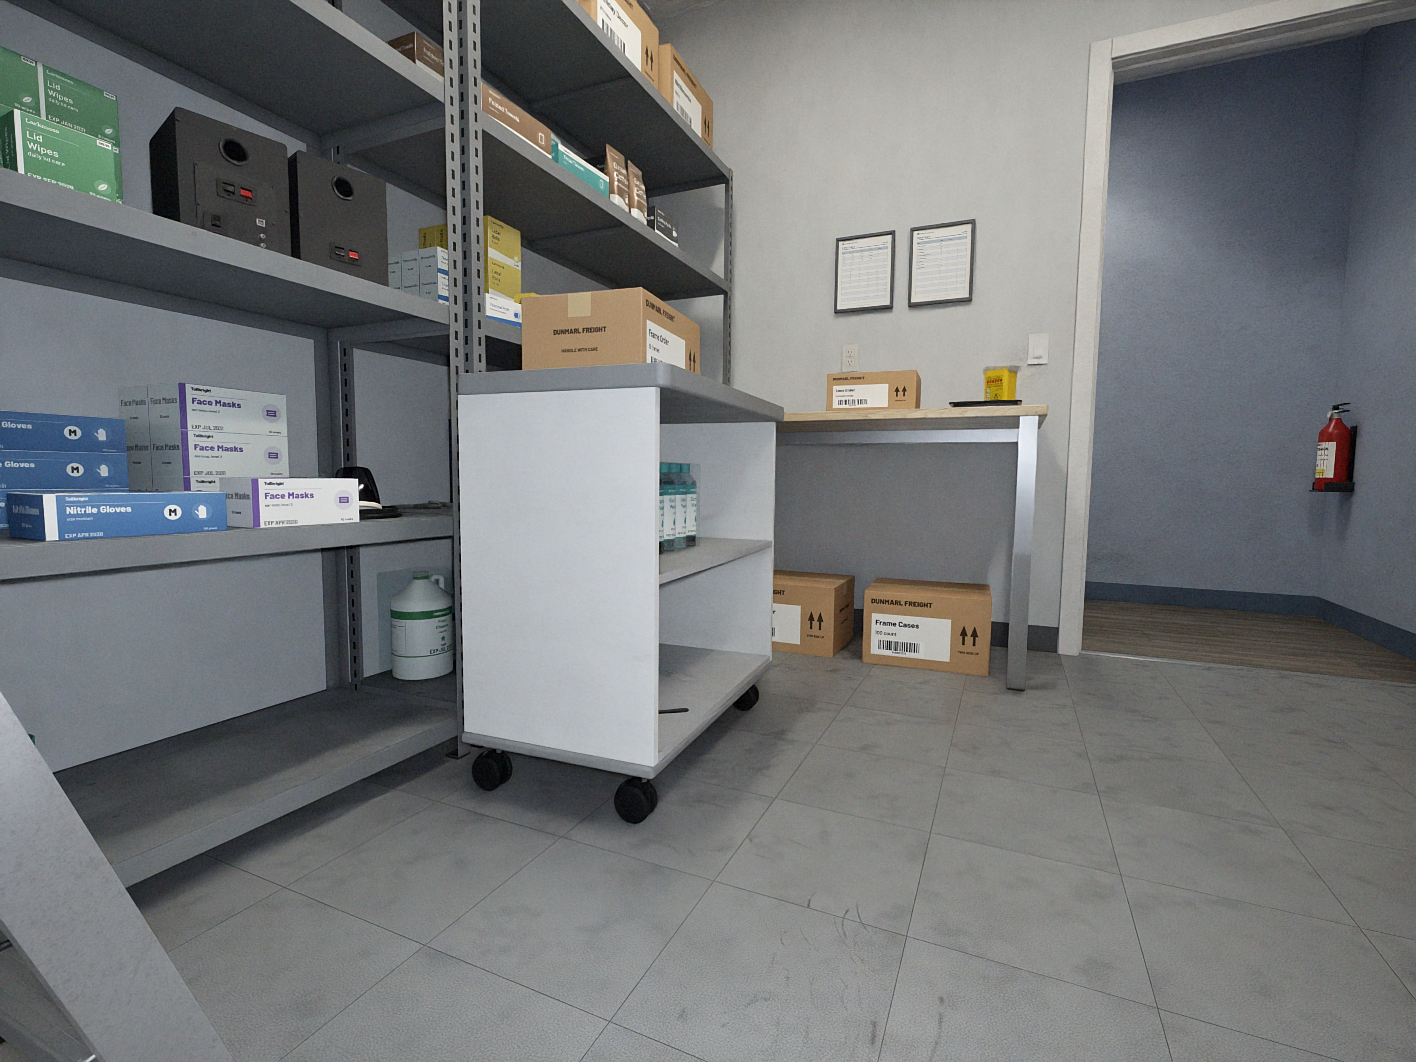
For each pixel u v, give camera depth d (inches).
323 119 60.04
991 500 100.98
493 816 49.66
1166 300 134.59
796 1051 29.62
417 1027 30.67
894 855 45.13
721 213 115.81
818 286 109.66
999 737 66.03
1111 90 92.66
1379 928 38.28
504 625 50.31
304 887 40.91
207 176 44.49
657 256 96.44
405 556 74.59
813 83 107.73
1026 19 94.72
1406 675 89.13
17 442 40.96
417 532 54.29
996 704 75.73
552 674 49.01
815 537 112.81
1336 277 123.55
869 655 91.90
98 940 19.94
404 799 52.09
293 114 59.26
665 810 50.85
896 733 66.76
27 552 32.75
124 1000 20.50
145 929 21.02
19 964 24.10
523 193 75.36
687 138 98.00
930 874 43.01
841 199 107.15
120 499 36.81
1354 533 115.39
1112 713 73.23
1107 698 78.27
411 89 55.19
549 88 85.73
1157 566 138.37
